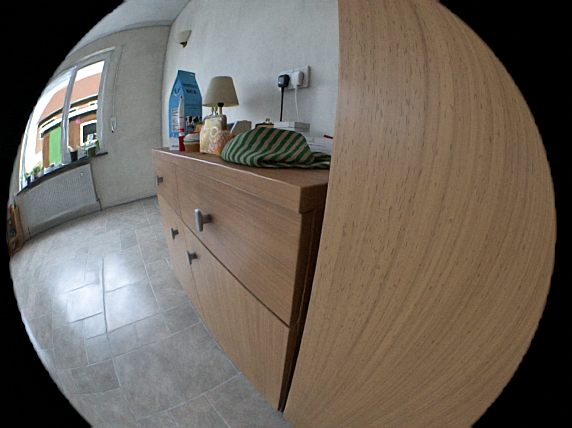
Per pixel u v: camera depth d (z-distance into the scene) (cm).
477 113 6.0
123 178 217.8
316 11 43.1
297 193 17.2
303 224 19.1
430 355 11.2
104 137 185.5
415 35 6.4
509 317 5.9
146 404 43.5
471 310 8.6
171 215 66.3
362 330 16.2
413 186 10.5
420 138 9.3
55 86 66.1
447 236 9.5
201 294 62.3
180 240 64.0
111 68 136.9
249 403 54.2
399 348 13.5
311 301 20.6
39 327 37.5
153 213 200.1
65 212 159.2
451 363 9.7
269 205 21.6
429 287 11.0
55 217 147.4
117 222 175.2
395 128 10.3
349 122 12.4
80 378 35.6
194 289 69.8
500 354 5.7
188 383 57.6
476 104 5.8
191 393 54.0
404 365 13.2
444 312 10.3
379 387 15.8
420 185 10.2
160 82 198.4
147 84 187.5
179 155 41.0
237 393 57.4
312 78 56.7
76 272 97.2
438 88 7.3
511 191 5.7
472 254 8.4
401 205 11.5
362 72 10.3
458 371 9.0
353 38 9.5
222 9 75.9
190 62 123.0
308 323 22.1
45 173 119.4
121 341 65.8
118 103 172.0
